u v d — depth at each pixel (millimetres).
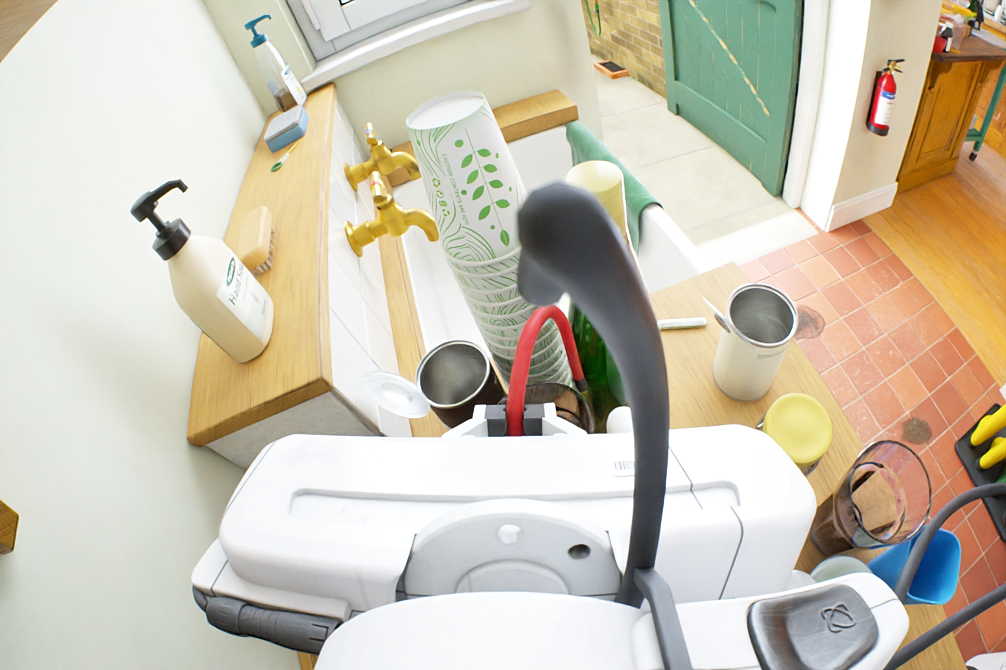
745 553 101
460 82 879
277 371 343
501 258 324
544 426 201
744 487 128
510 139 906
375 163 673
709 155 2090
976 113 1674
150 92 379
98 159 283
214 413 337
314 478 144
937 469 998
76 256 247
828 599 65
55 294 218
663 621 60
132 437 269
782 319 403
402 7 759
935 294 1321
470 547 110
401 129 929
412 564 113
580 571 113
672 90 2228
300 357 344
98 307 266
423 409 401
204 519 318
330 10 713
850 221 1629
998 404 979
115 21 300
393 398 389
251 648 290
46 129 212
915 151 1450
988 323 1161
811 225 1679
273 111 789
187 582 262
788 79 1319
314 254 418
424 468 150
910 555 107
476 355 463
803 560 340
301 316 371
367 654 60
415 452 160
